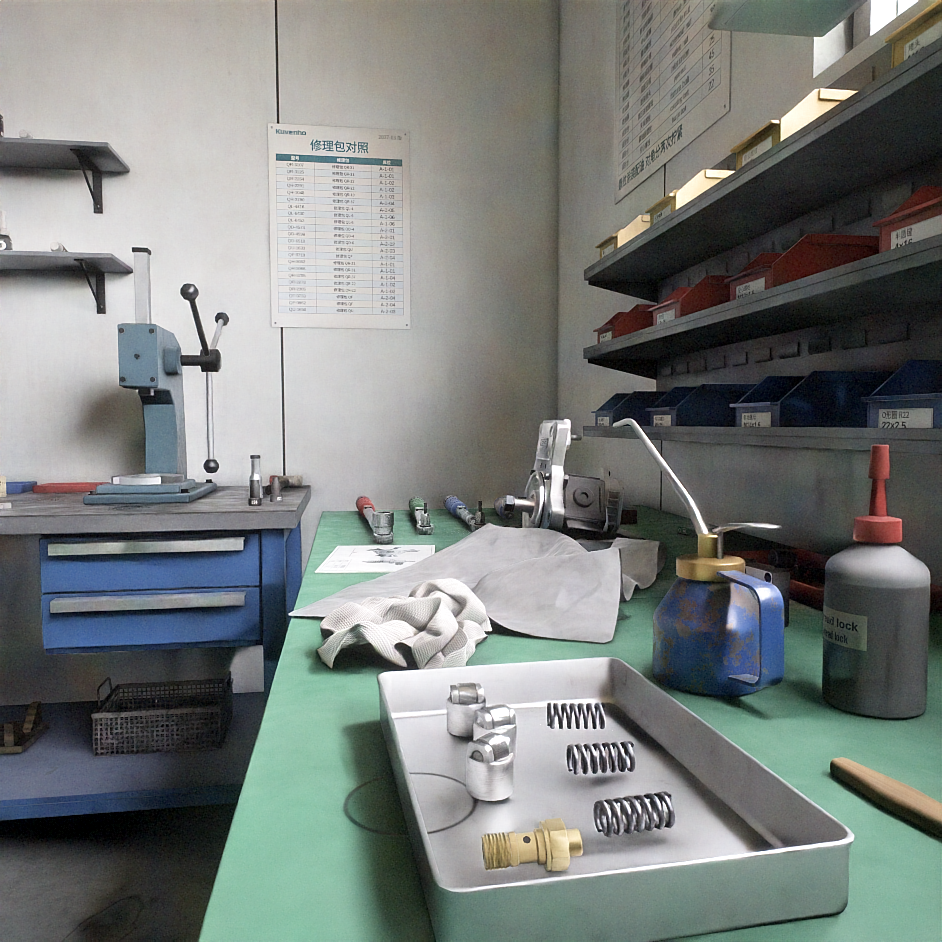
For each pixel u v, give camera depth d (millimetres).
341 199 2397
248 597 1762
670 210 1206
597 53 2099
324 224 2394
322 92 2374
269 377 2401
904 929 293
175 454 2119
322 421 2433
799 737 471
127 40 2282
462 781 413
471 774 388
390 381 2458
